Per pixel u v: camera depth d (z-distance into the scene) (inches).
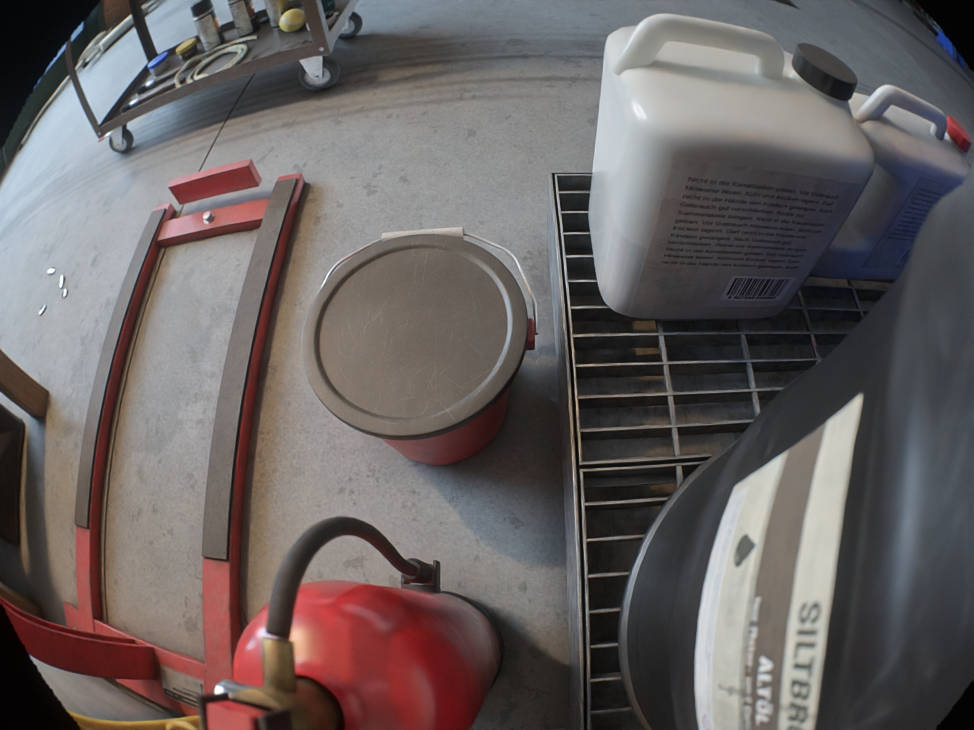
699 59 14.04
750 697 6.15
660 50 14.32
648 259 18.30
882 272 22.17
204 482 25.89
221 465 24.84
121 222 35.54
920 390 4.01
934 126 14.13
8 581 20.98
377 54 42.23
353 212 33.17
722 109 12.90
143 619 22.21
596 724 19.65
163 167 38.05
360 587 10.64
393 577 23.83
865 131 15.12
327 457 26.41
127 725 6.84
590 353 27.25
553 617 22.85
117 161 40.29
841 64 12.44
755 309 21.15
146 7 72.32
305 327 20.21
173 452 26.65
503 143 35.33
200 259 32.53
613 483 20.70
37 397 26.98
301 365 28.64
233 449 25.20
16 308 33.33
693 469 20.41
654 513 23.77
